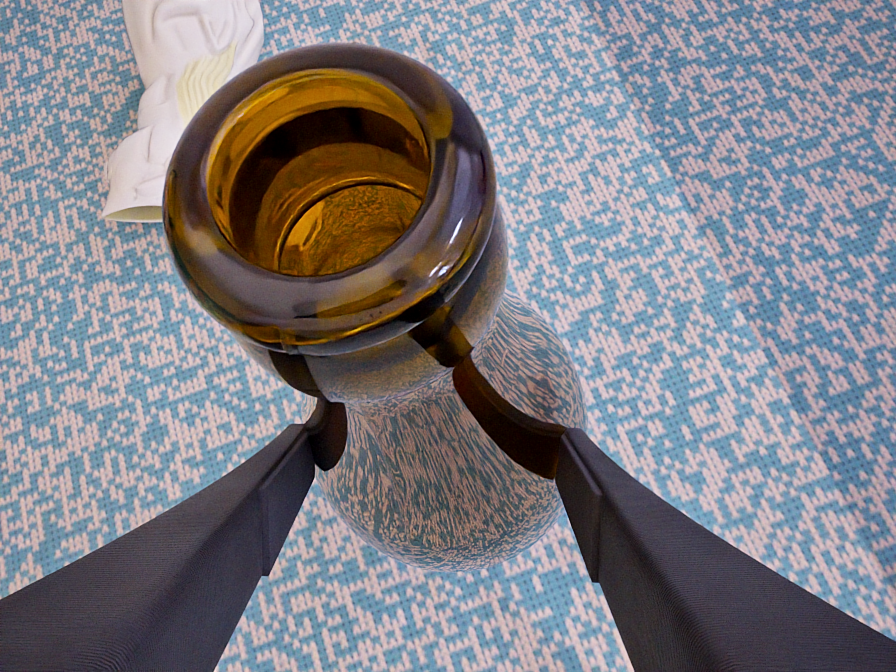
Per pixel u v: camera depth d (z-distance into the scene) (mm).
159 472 310
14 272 351
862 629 58
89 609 60
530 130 347
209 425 315
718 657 55
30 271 351
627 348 306
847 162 323
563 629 272
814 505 277
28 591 63
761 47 348
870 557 269
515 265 324
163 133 314
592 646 269
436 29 373
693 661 57
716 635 57
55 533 306
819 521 275
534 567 281
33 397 328
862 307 301
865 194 317
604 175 334
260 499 92
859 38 344
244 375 321
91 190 362
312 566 290
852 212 315
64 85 387
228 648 283
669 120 340
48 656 53
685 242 319
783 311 304
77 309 341
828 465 282
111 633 56
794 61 343
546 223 329
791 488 280
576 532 103
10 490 315
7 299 347
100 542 303
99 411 322
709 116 339
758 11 355
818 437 286
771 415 290
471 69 362
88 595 62
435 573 284
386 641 278
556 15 367
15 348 337
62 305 342
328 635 281
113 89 382
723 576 67
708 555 72
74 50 394
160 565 68
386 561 288
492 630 275
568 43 361
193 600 68
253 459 103
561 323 313
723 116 338
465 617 278
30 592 63
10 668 52
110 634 56
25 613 59
